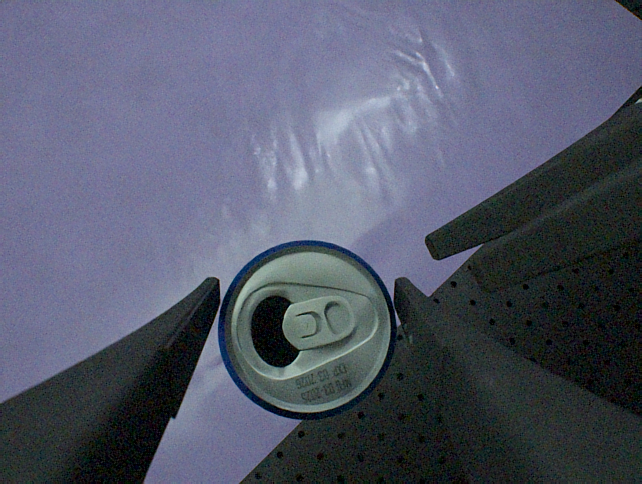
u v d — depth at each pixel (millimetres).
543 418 75
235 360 148
